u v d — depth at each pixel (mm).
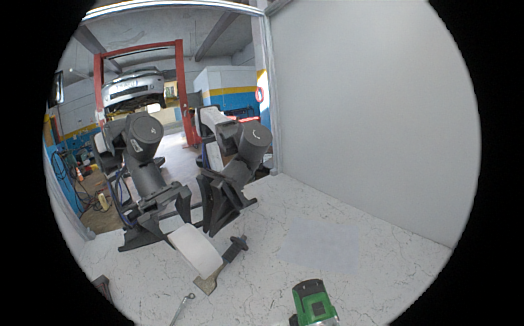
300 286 150
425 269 149
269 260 380
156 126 186
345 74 449
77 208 1000
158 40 3799
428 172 259
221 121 377
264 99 3021
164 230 491
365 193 489
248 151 262
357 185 519
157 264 321
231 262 376
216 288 279
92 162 3830
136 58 4414
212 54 7253
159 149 4574
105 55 2126
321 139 635
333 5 354
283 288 278
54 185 179
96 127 4291
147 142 160
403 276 178
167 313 165
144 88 2266
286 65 677
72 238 191
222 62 8040
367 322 112
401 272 194
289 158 861
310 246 410
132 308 131
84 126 3769
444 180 207
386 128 376
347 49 402
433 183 243
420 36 175
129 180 2346
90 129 4053
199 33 4335
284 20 572
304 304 118
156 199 164
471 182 117
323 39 462
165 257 360
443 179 210
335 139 572
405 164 333
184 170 2763
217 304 228
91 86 3631
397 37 238
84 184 1976
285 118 801
